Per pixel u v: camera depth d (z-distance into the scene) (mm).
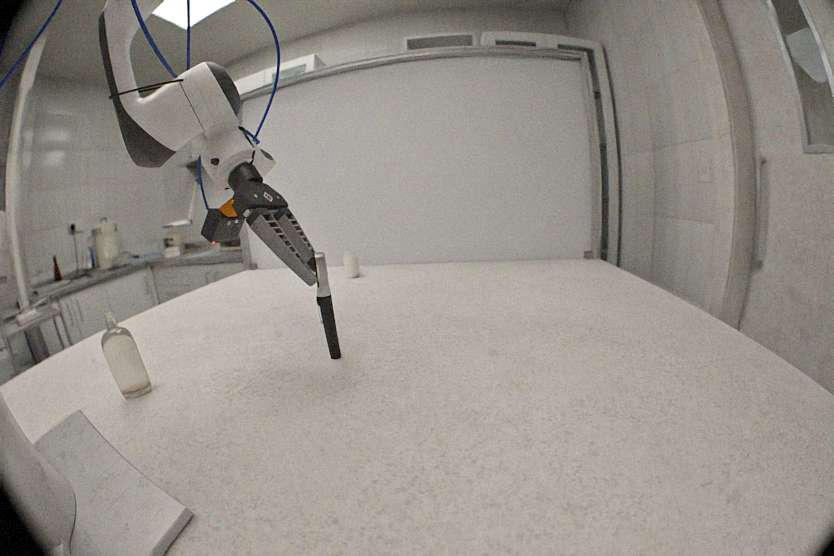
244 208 316
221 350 412
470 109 919
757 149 473
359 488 186
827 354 205
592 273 780
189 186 1938
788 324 386
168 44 1050
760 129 435
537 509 155
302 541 127
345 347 443
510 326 490
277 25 1390
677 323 402
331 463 212
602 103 1178
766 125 403
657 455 169
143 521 77
